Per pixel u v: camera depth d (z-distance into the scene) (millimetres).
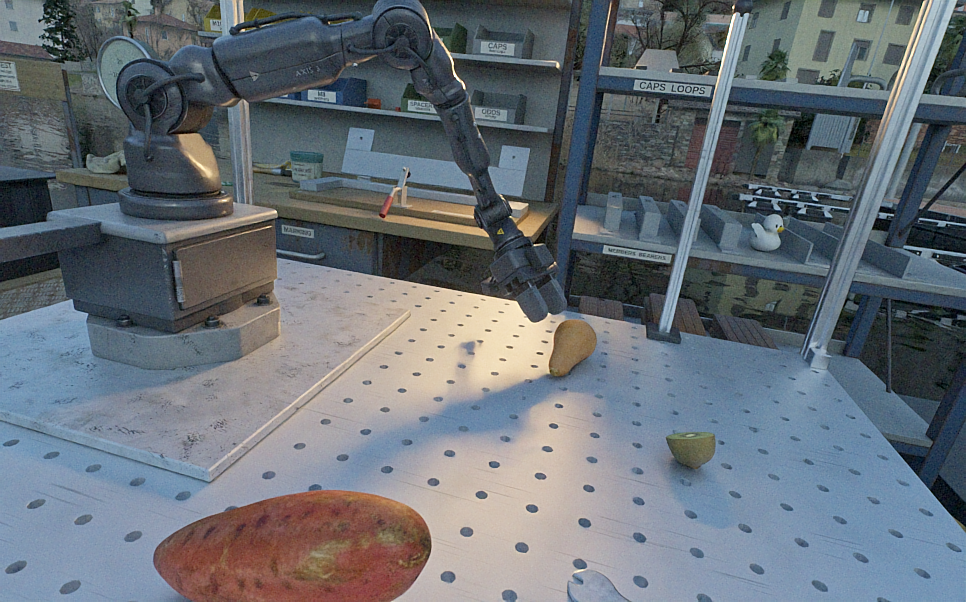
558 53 1613
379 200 1341
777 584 437
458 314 956
